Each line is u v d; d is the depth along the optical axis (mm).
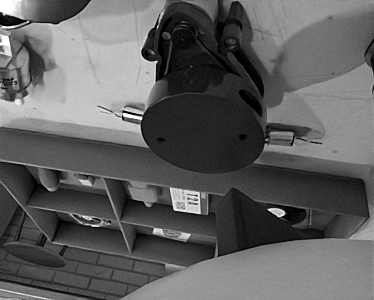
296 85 221
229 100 162
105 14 204
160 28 161
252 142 183
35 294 1320
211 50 172
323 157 273
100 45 224
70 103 276
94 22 210
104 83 251
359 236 366
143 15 200
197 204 335
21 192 368
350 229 291
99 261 2099
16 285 1339
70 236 461
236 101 164
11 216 2182
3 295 1415
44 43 231
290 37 194
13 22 177
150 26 205
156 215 372
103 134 302
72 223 472
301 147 268
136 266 2084
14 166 349
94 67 240
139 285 2018
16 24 175
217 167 208
